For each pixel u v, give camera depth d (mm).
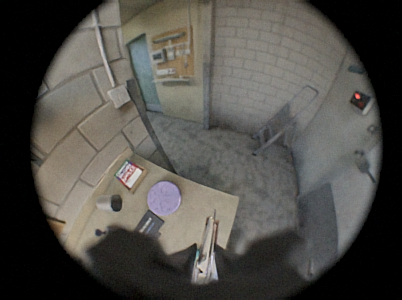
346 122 417
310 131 1095
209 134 1884
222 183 1234
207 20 602
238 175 1308
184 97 1807
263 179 1246
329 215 363
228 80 1300
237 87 1332
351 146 348
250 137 1844
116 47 177
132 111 395
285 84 981
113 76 234
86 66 119
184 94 1754
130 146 440
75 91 121
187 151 1597
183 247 206
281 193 1073
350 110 346
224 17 609
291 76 861
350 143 363
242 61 1016
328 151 676
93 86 177
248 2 361
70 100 115
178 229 247
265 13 408
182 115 2190
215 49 1000
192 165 1419
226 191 1158
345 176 344
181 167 1392
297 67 733
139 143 502
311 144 1036
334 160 559
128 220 238
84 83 141
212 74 1267
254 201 1047
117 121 331
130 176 323
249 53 898
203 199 323
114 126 323
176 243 213
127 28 777
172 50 1087
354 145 312
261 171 1336
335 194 398
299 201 885
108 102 264
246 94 1357
